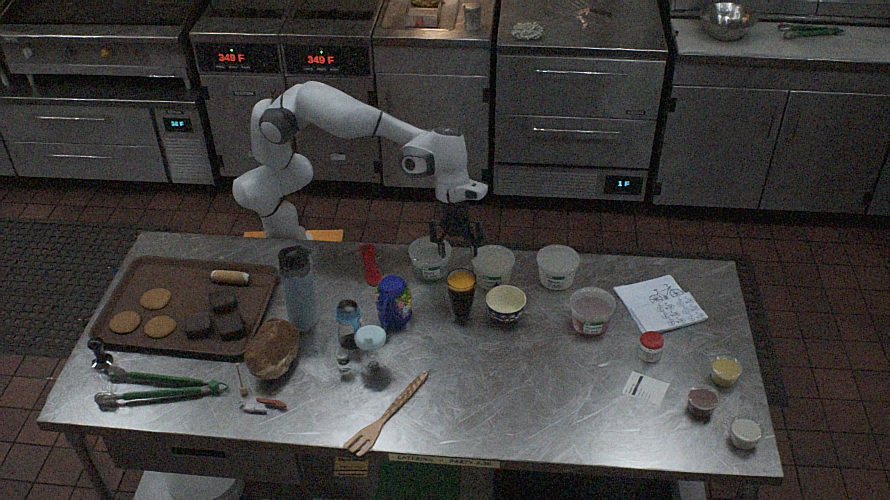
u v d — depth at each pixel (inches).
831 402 126.43
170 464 85.85
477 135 152.12
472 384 85.06
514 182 156.87
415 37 140.74
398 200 166.83
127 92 154.40
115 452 85.59
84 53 149.15
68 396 84.68
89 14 151.15
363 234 159.32
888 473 116.49
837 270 148.71
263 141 94.92
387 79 146.70
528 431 80.50
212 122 156.09
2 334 140.60
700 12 138.74
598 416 81.65
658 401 82.78
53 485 117.97
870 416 124.17
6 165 165.38
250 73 148.64
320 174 161.22
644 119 144.88
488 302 91.77
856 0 139.34
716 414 81.44
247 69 147.86
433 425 81.29
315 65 146.21
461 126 151.26
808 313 140.82
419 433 80.60
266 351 83.53
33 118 155.22
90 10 152.44
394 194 168.30
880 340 135.90
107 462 120.93
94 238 159.54
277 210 102.57
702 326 90.40
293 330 87.55
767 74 136.96
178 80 157.25
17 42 149.00
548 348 88.53
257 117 93.27
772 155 146.77
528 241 156.56
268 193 100.27
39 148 161.80
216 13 154.48
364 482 105.00
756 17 136.70
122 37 143.62
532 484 104.05
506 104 145.44
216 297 93.47
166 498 103.57
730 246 154.30
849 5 139.57
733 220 159.97
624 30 142.13
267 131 89.53
